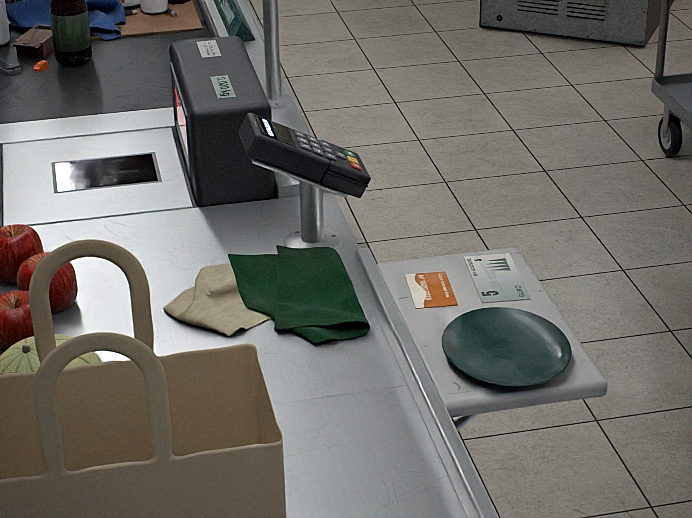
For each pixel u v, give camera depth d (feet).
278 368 5.611
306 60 16.227
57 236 6.602
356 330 5.837
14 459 3.986
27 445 3.973
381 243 12.401
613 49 16.383
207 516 3.635
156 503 3.581
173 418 4.033
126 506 3.566
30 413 3.925
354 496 4.908
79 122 7.748
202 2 9.277
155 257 6.412
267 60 7.630
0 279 6.208
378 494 4.916
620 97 15.149
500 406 5.305
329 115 14.849
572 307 11.417
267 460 3.586
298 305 6.002
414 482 4.971
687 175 13.481
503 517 9.163
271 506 3.658
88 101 8.002
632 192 13.186
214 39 7.431
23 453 3.983
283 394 5.453
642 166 13.666
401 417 5.310
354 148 14.126
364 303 6.033
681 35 16.750
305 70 15.960
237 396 4.045
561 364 5.396
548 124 14.562
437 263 6.177
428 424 5.201
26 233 6.181
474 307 5.851
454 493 4.914
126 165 7.259
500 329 5.676
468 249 12.283
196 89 6.840
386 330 5.752
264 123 6.213
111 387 3.940
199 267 6.326
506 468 9.608
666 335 11.030
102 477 3.509
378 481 4.979
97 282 6.224
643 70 15.808
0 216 6.816
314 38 16.844
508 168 13.673
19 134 7.621
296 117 7.595
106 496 3.539
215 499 3.614
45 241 6.562
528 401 5.322
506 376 5.384
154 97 8.037
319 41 16.754
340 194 6.255
